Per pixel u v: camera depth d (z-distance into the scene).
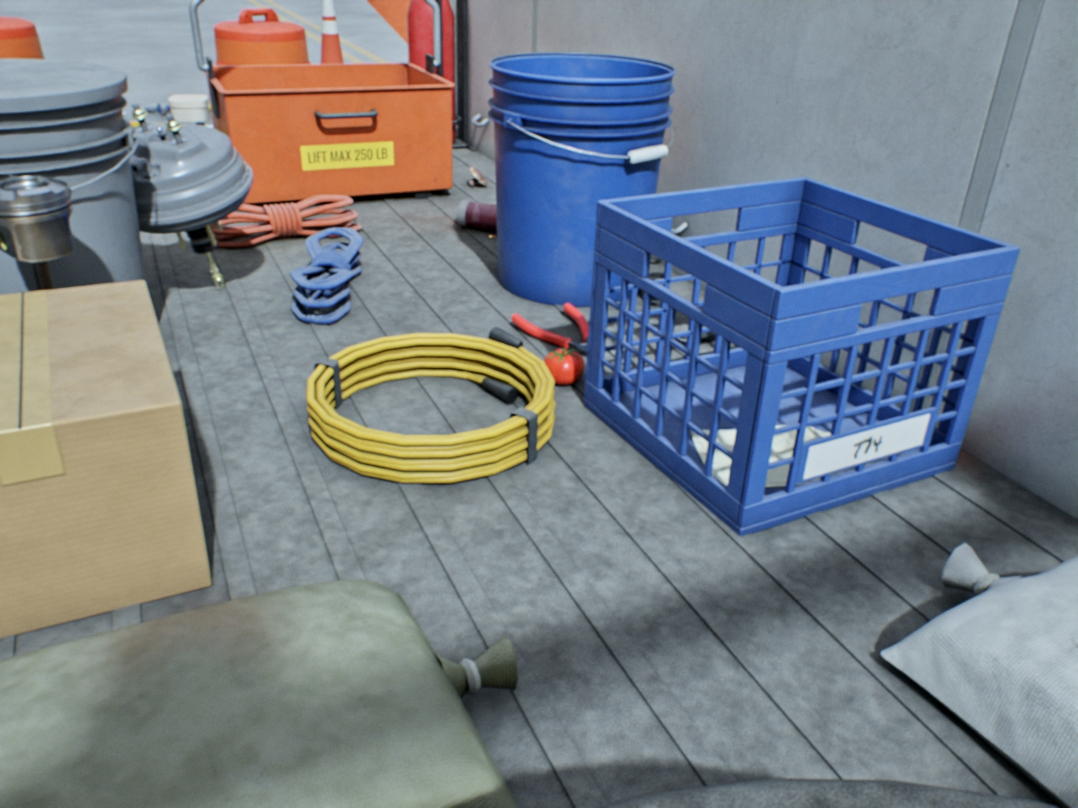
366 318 1.462
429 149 2.043
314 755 0.585
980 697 0.721
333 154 1.961
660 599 0.874
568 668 0.789
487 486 1.038
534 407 1.082
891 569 0.925
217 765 0.573
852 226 1.163
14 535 0.763
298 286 1.468
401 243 1.805
